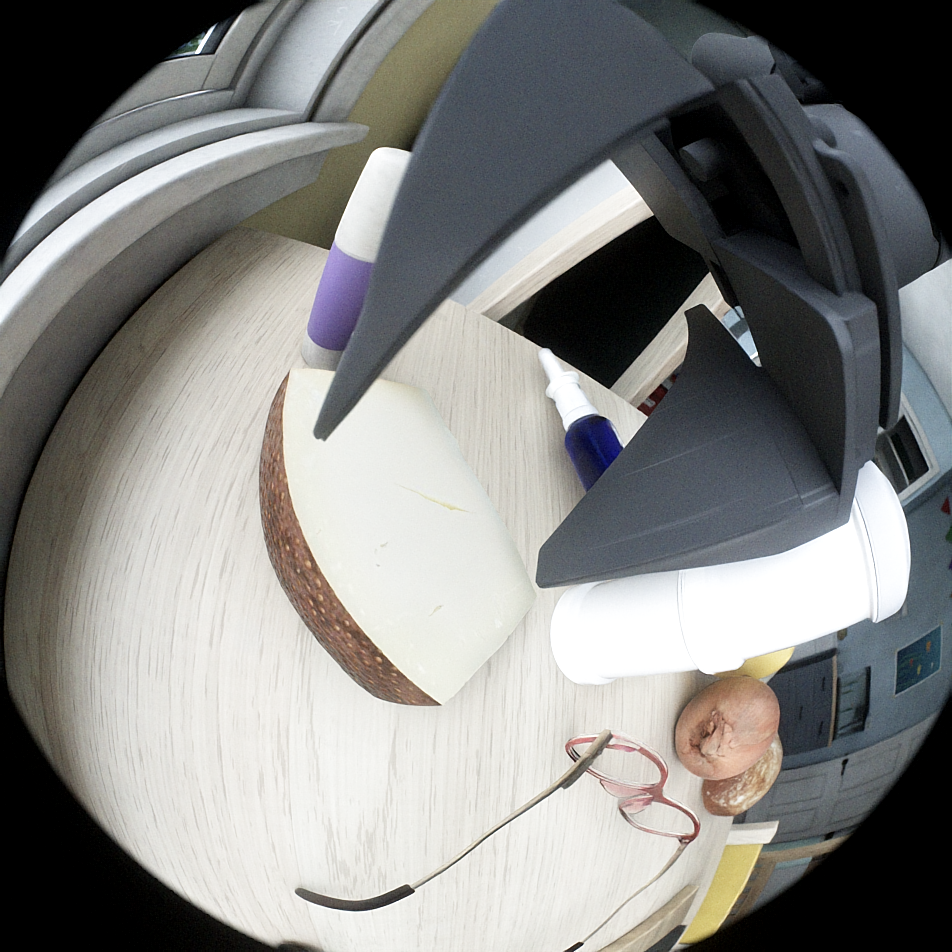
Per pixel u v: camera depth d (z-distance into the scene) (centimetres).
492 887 5.9
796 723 113.0
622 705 14.4
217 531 9.0
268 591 9.3
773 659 14.4
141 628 5.9
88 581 5.0
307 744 7.3
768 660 14.7
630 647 10.9
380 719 9.1
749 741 9.7
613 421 26.5
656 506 7.5
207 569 8.3
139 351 8.9
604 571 7.5
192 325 10.9
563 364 26.3
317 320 11.8
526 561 15.5
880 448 133.1
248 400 11.5
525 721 11.6
